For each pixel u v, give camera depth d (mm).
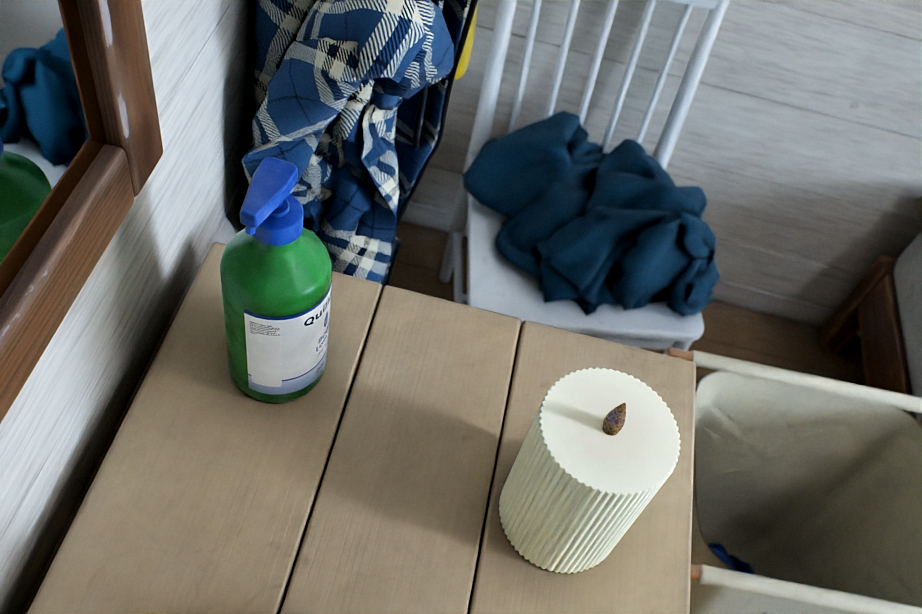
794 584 1111
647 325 1536
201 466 611
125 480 596
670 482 664
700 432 1454
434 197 2134
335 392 663
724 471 1519
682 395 714
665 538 635
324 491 614
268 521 595
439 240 2191
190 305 689
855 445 1404
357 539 597
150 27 555
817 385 1314
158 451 612
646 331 1529
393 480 628
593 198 1543
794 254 2062
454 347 706
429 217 2180
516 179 1582
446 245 2002
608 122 1866
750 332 2176
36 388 525
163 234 677
